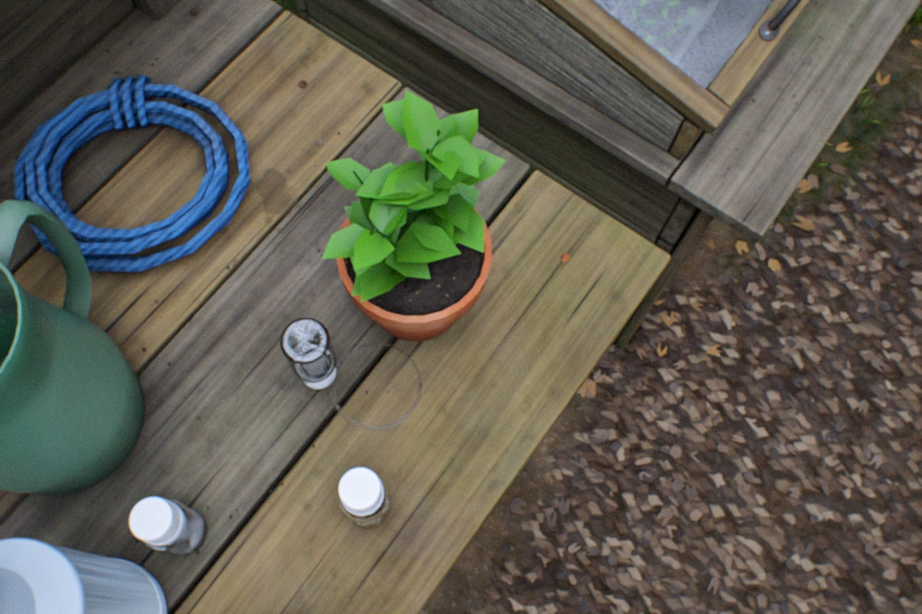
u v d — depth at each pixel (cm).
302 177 75.1
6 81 73.3
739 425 155.4
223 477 65.2
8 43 71.1
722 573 145.7
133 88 74.2
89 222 73.0
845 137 179.0
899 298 165.6
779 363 160.0
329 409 67.4
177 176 74.9
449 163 50.2
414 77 128.5
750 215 103.6
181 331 69.5
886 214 172.5
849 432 155.3
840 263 168.1
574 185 124.5
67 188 74.2
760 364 159.8
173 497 64.6
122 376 60.7
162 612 60.0
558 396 68.1
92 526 63.7
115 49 79.8
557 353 69.4
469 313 70.6
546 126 116.2
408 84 131.3
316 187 74.7
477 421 67.2
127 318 69.9
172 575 62.5
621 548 146.9
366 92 78.5
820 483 151.8
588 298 71.3
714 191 104.7
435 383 68.3
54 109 77.2
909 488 151.8
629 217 121.1
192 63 79.4
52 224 55.4
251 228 73.1
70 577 46.6
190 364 68.5
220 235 72.8
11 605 42.5
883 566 146.7
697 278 166.1
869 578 145.9
